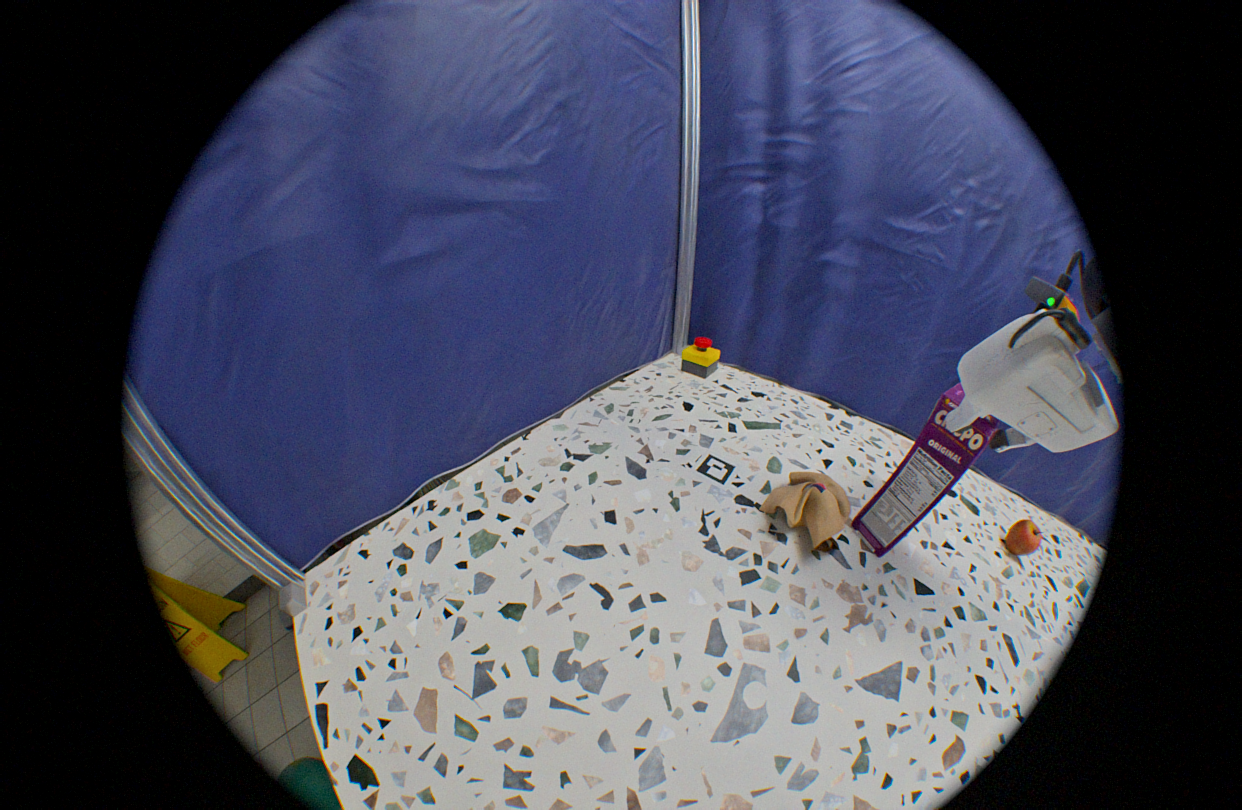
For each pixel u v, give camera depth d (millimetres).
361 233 171
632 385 584
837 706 124
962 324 267
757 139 355
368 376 240
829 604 206
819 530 233
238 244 77
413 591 219
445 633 191
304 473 198
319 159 101
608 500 340
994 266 179
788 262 462
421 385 292
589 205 365
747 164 396
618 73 253
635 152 368
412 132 147
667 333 691
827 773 80
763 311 550
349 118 97
